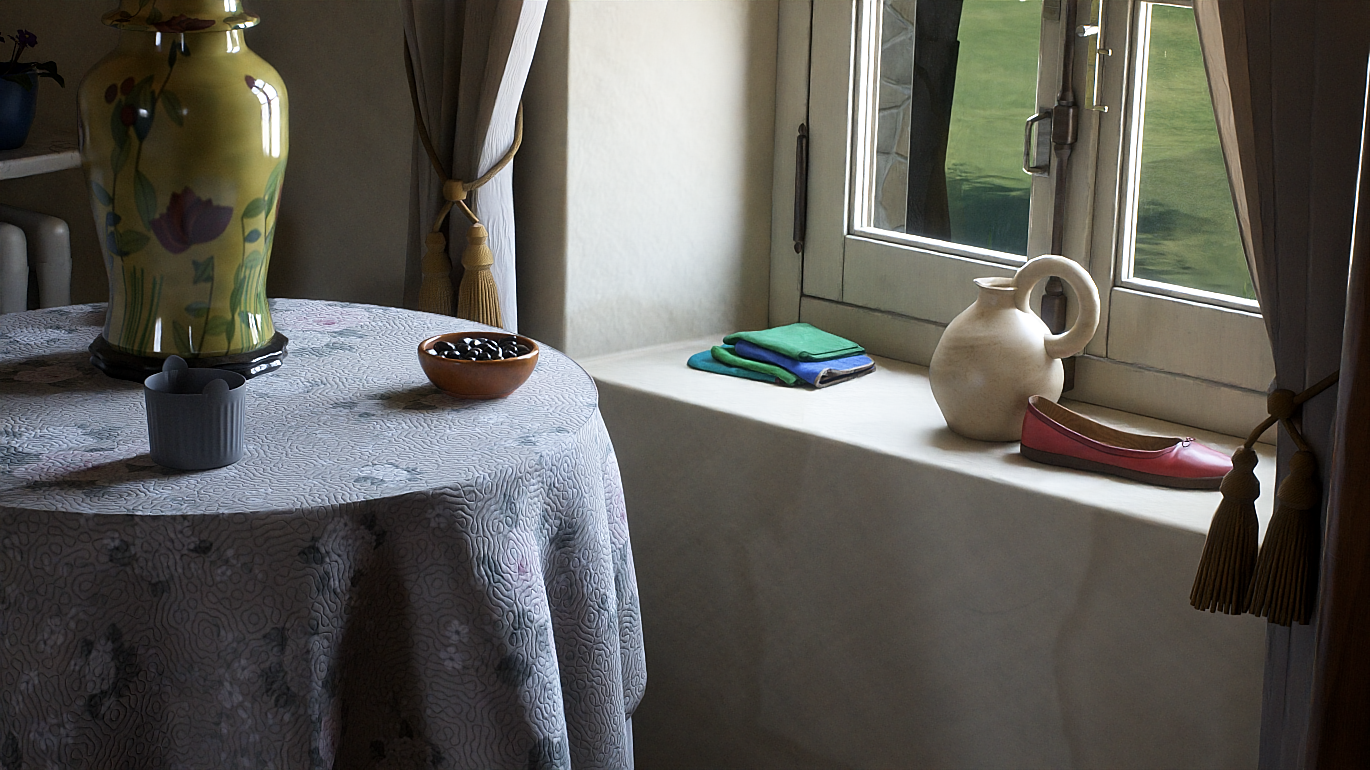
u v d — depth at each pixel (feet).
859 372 10.775
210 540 7.601
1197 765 9.191
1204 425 10.145
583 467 8.494
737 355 10.832
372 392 8.812
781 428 10.101
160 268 8.757
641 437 10.562
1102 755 9.436
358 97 11.230
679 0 10.736
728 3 10.898
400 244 11.234
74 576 7.584
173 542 7.603
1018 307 9.883
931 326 10.872
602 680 8.685
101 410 8.540
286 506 7.673
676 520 10.525
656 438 10.512
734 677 10.485
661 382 10.617
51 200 11.002
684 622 10.600
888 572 9.896
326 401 8.698
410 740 8.078
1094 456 9.585
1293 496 8.217
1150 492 9.399
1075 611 9.394
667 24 10.724
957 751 9.846
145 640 7.663
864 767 10.146
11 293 10.207
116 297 8.906
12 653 7.614
